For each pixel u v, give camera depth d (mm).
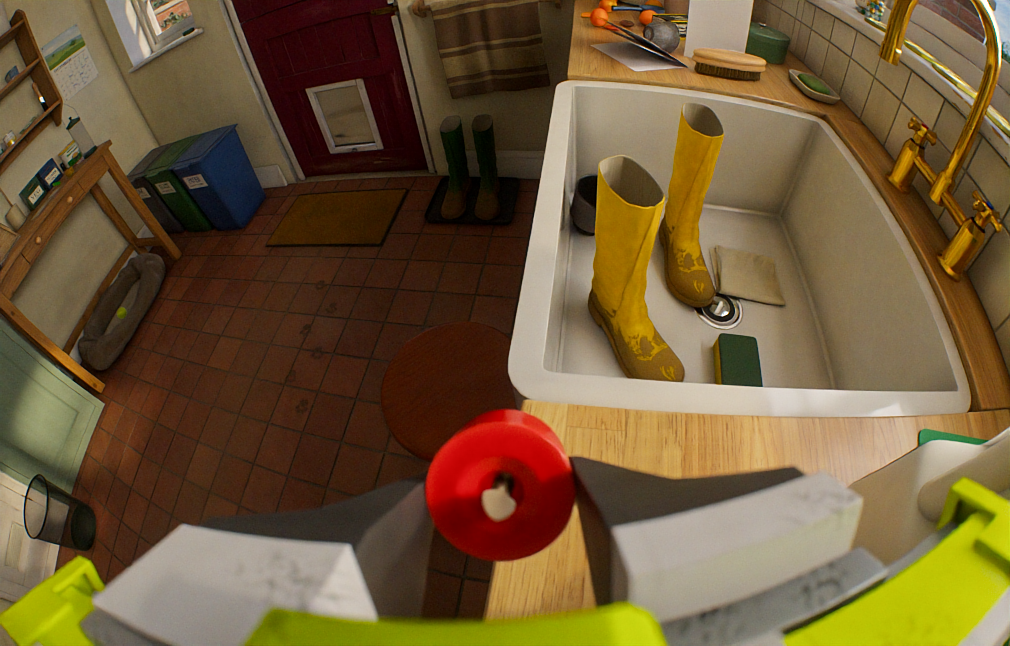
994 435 184
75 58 1123
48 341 1102
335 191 2071
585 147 725
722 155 666
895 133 434
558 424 282
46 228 1043
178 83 1617
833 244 529
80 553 921
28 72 792
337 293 1614
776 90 595
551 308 377
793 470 56
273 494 1128
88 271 1618
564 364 590
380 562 62
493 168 1742
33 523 804
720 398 287
